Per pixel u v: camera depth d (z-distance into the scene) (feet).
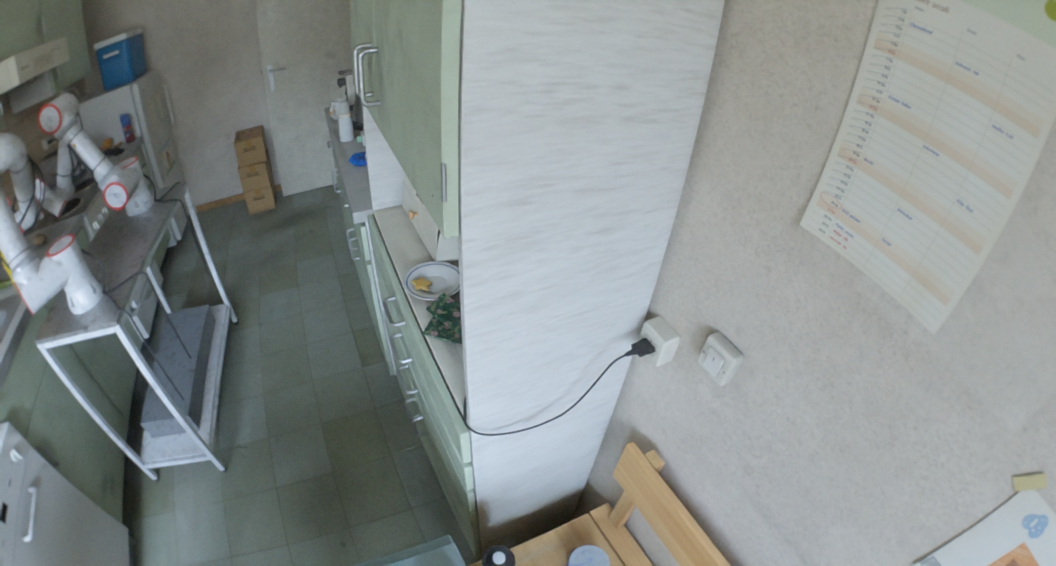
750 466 2.076
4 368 1.981
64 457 2.637
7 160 1.873
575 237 1.904
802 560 1.776
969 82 0.796
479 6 1.129
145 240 3.821
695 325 2.278
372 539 4.342
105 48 5.076
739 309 1.973
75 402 3.194
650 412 2.836
